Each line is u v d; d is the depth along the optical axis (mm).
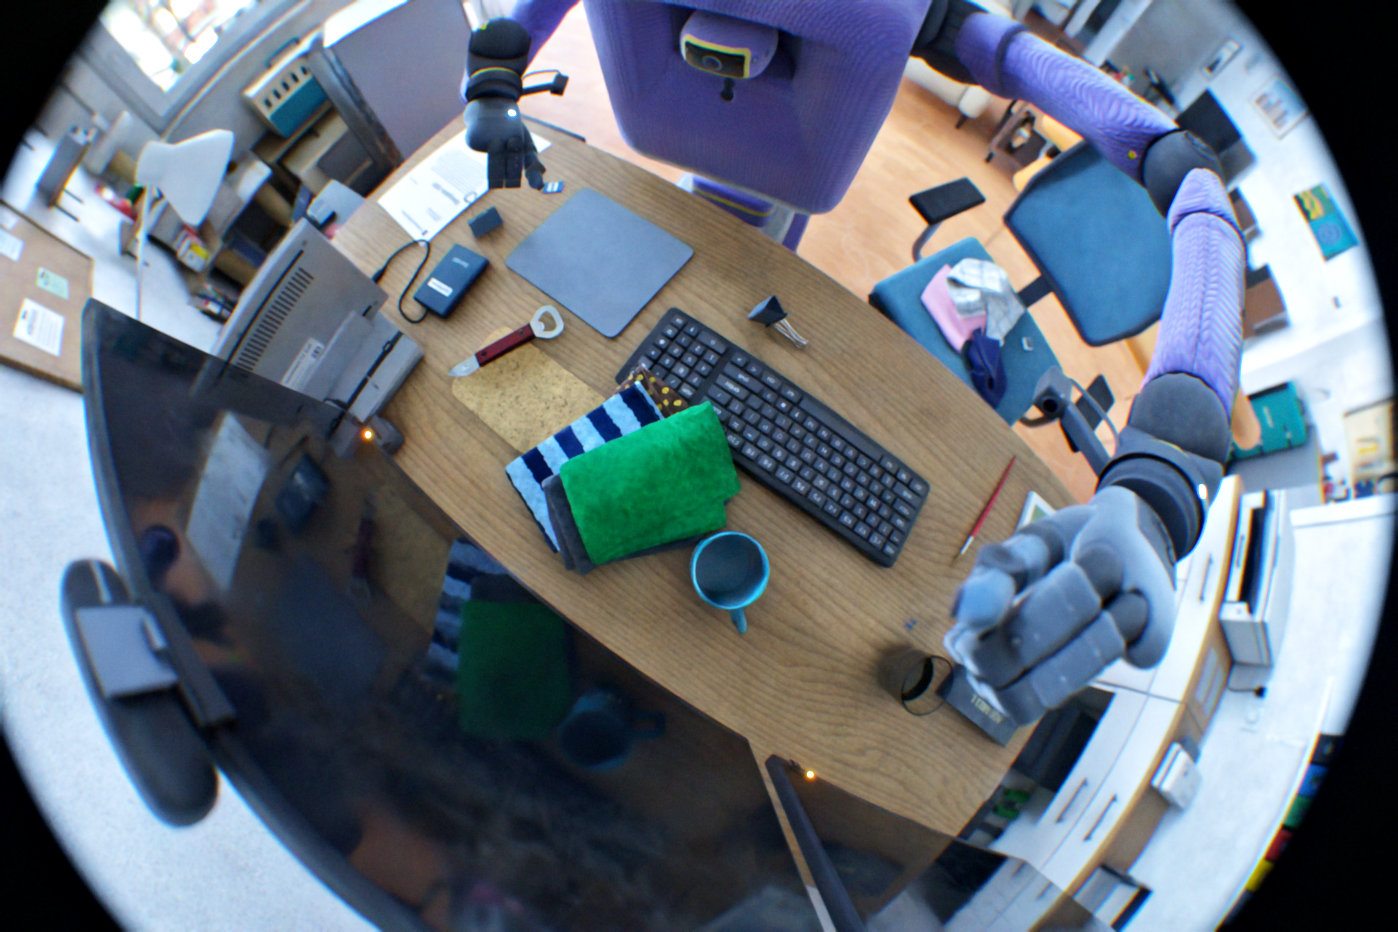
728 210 816
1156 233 462
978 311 861
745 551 526
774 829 204
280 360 417
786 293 587
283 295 366
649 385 526
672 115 511
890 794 474
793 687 504
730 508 540
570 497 469
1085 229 629
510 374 561
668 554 530
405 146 1126
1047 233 736
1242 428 544
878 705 499
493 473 543
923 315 878
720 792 222
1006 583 100
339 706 103
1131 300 599
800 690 504
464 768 122
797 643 514
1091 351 1401
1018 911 155
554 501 481
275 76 736
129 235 415
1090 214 597
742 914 114
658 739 250
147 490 83
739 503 541
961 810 463
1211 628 493
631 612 519
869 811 306
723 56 341
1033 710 91
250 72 725
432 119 1092
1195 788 339
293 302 388
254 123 939
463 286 569
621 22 349
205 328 728
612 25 354
